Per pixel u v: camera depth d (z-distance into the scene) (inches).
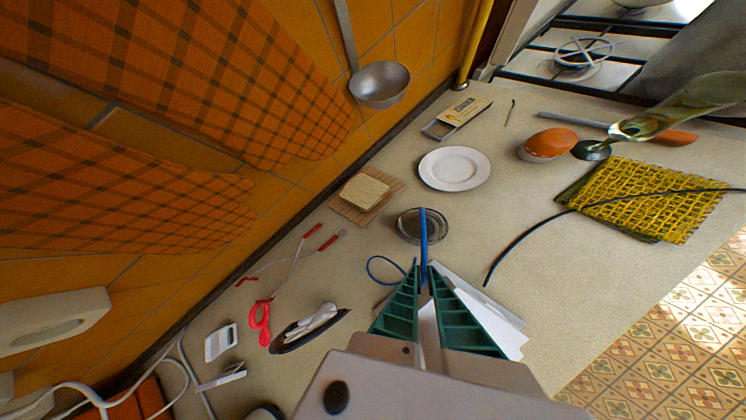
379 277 13.68
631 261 10.32
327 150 10.27
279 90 6.22
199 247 9.21
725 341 29.01
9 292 6.58
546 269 11.22
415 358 2.18
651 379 29.85
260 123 6.62
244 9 4.37
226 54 4.72
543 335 10.39
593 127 12.81
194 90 4.82
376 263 14.03
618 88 13.03
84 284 8.19
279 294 15.41
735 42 8.68
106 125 5.22
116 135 5.49
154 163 5.44
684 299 31.42
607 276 10.40
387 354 2.25
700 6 14.39
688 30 10.27
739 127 11.69
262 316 15.24
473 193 13.65
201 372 15.23
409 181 15.28
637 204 10.74
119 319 11.33
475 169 13.76
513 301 11.19
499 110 15.00
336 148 10.70
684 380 28.96
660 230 10.16
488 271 11.98
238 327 15.53
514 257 11.82
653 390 29.48
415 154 15.86
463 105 15.12
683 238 10.04
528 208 12.42
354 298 13.71
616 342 32.05
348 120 9.63
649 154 11.53
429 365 6.65
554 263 11.20
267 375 13.76
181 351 16.12
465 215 13.35
